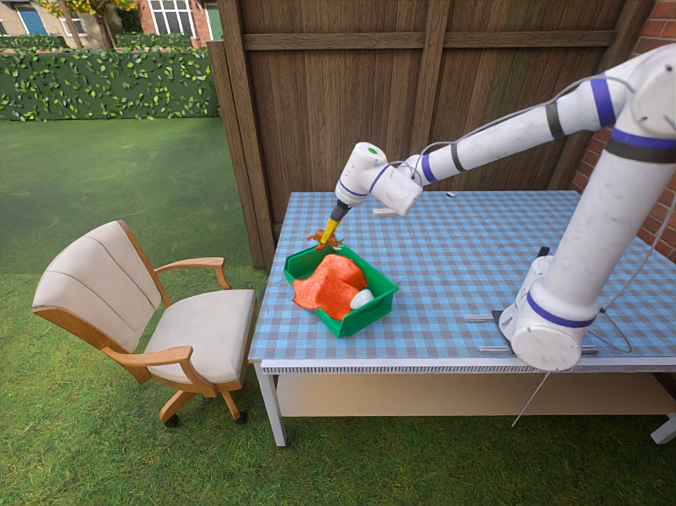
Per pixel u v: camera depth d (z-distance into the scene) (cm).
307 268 143.3
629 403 147.8
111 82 616.4
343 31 170.7
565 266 74.2
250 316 166.9
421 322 122.1
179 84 624.1
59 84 614.2
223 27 159.8
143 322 149.4
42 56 586.3
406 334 117.6
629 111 56.5
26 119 643.7
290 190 224.8
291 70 180.5
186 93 634.2
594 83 66.8
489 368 108.4
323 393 152.6
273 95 187.7
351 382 157.0
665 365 107.8
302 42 169.2
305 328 120.1
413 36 170.1
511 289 136.5
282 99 189.4
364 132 203.3
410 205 88.5
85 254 129.1
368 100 192.1
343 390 153.7
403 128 202.8
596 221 65.7
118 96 631.5
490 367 108.1
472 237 168.6
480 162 86.3
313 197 206.8
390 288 122.3
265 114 193.9
